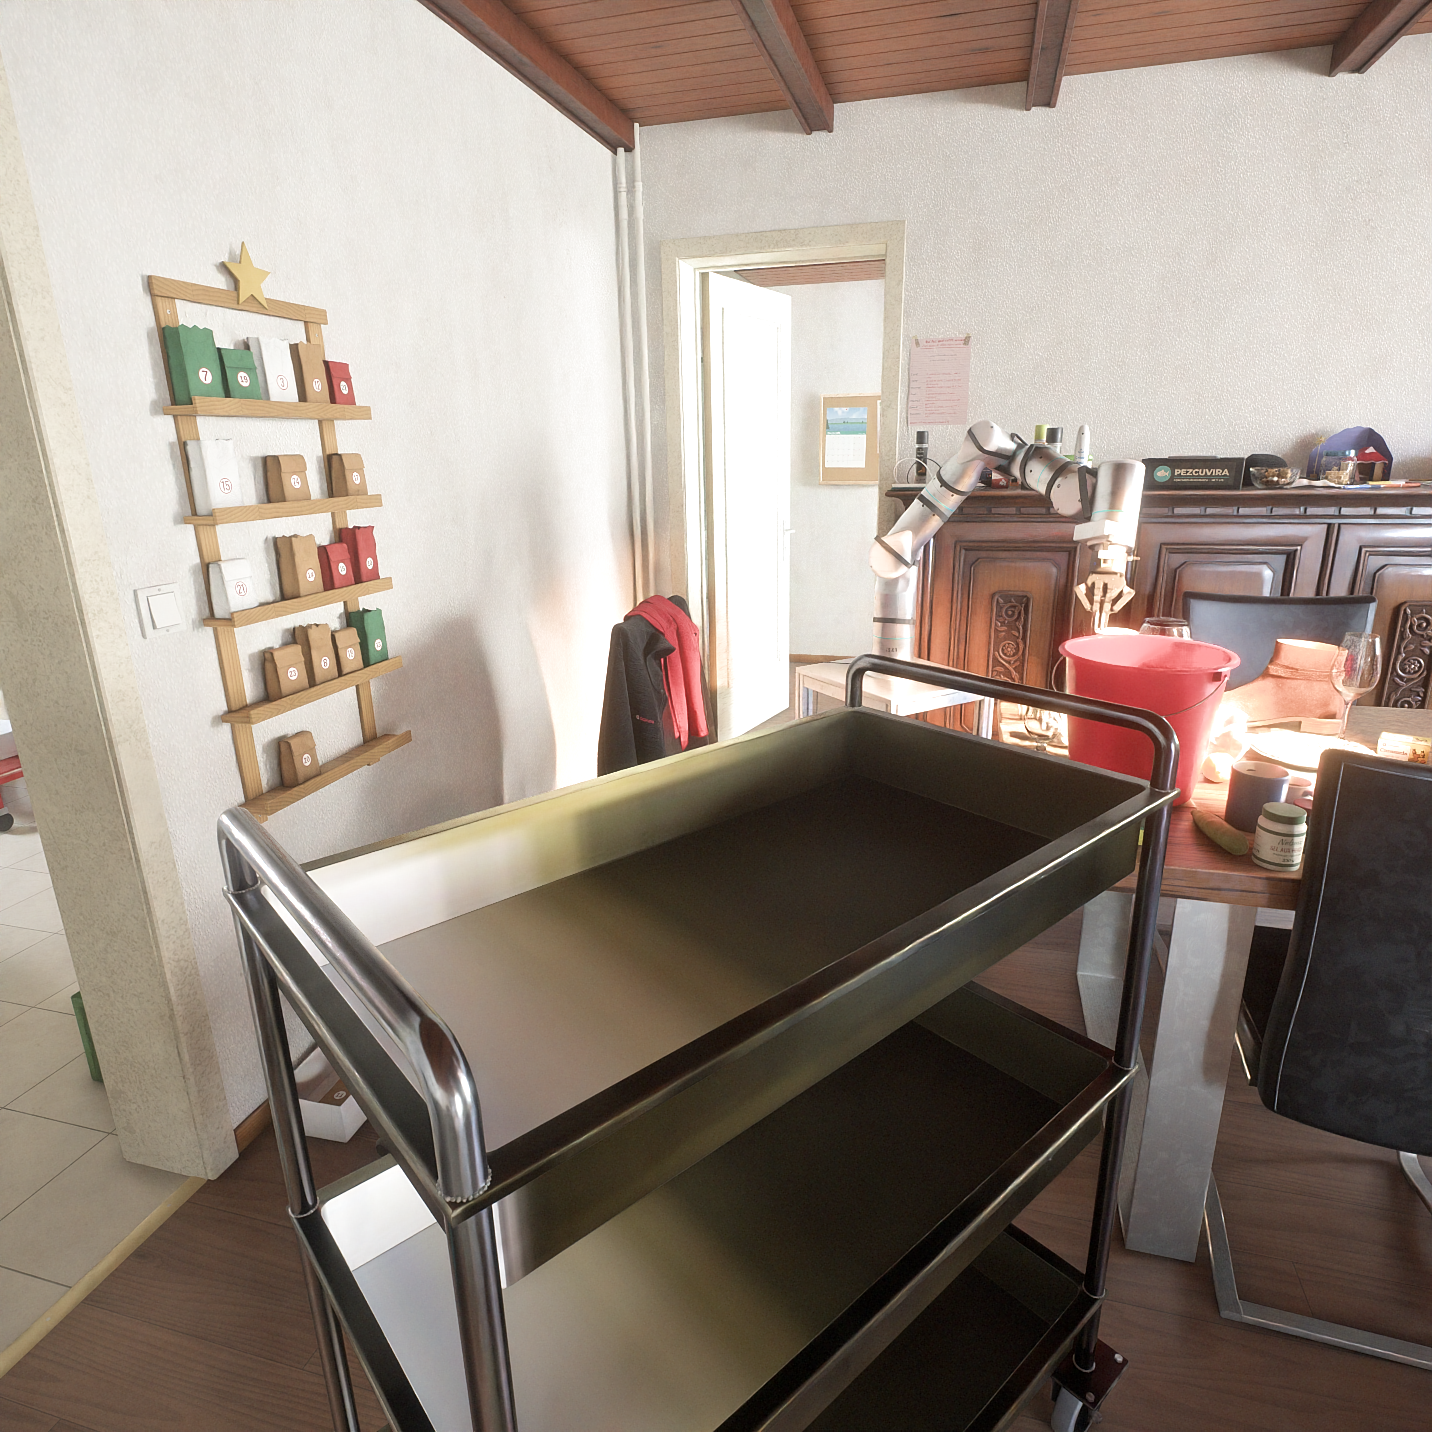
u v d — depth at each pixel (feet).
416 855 2.944
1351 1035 4.087
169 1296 4.929
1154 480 9.039
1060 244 9.835
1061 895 2.956
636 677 6.555
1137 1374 4.426
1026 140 9.647
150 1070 5.550
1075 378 10.167
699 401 11.972
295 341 5.995
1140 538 9.123
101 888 5.194
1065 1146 3.448
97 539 4.678
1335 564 8.718
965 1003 4.128
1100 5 7.860
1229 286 9.527
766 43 7.923
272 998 2.724
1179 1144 4.822
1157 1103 4.789
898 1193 3.395
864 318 16.751
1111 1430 4.178
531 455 9.246
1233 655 4.816
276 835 6.112
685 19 7.979
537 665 9.671
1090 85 9.357
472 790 8.540
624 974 2.736
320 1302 3.054
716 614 13.024
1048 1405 4.291
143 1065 5.555
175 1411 4.336
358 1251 3.117
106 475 4.756
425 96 7.177
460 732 8.271
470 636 8.333
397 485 7.144
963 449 7.760
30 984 7.874
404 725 7.435
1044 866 2.671
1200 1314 4.723
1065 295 9.961
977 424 7.698
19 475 4.482
